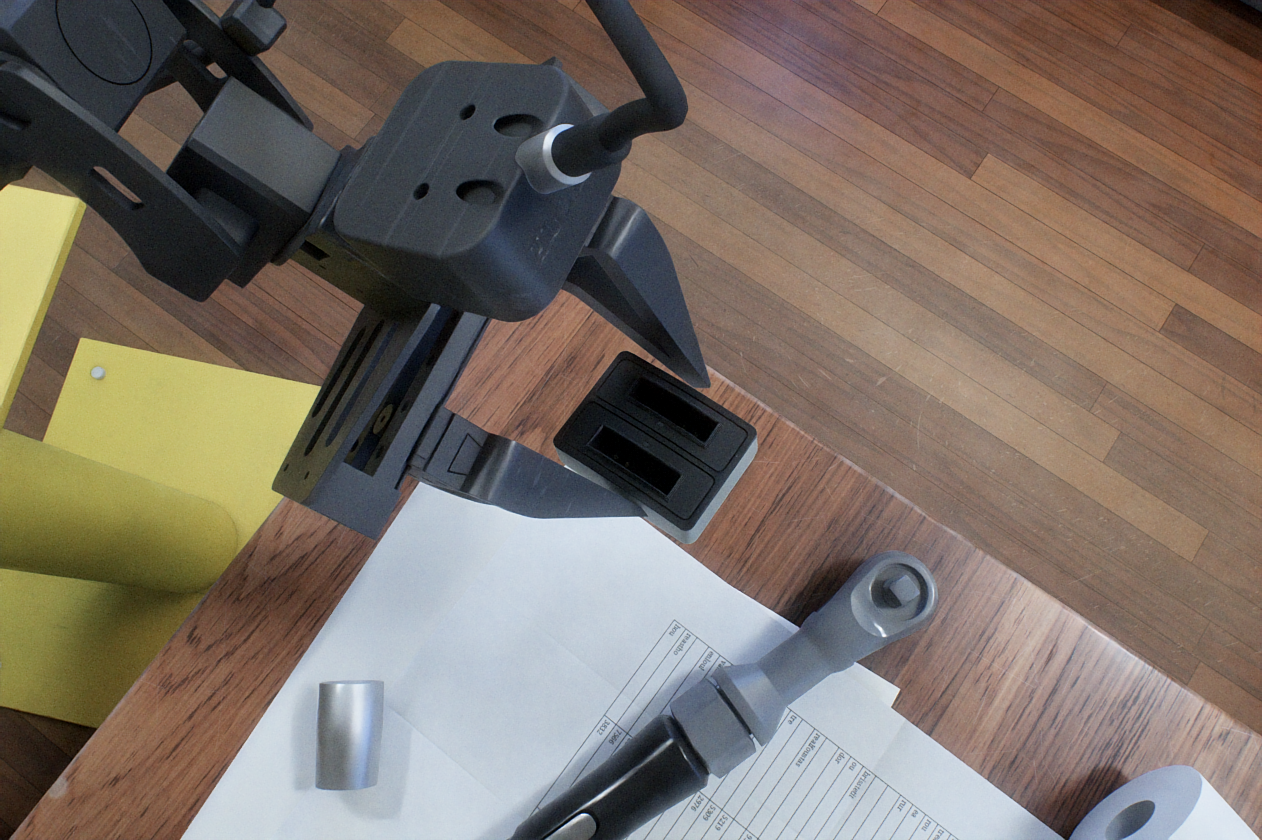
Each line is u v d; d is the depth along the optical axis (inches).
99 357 58.22
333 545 19.45
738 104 62.30
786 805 18.11
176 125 62.54
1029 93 62.18
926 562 19.19
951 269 59.30
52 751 53.17
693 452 13.03
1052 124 61.61
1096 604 54.26
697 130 61.89
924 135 61.56
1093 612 54.16
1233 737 18.30
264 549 19.45
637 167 61.31
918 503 55.81
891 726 18.42
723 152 61.48
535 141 7.08
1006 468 56.23
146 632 54.19
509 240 7.27
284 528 19.55
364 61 63.49
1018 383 57.47
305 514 19.61
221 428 57.02
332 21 64.27
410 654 18.89
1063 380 57.47
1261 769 18.15
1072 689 18.56
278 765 18.43
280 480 11.09
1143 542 55.07
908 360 57.92
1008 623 18.88
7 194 27.58
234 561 19.42
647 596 19.09
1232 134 61.25
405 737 18.51
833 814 18.05
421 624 19.03
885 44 63.22
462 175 7.51
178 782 18.39
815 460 19.73
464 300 7.94
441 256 7.21
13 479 35.83
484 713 18.59
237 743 18.55
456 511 19.57
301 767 18.41
